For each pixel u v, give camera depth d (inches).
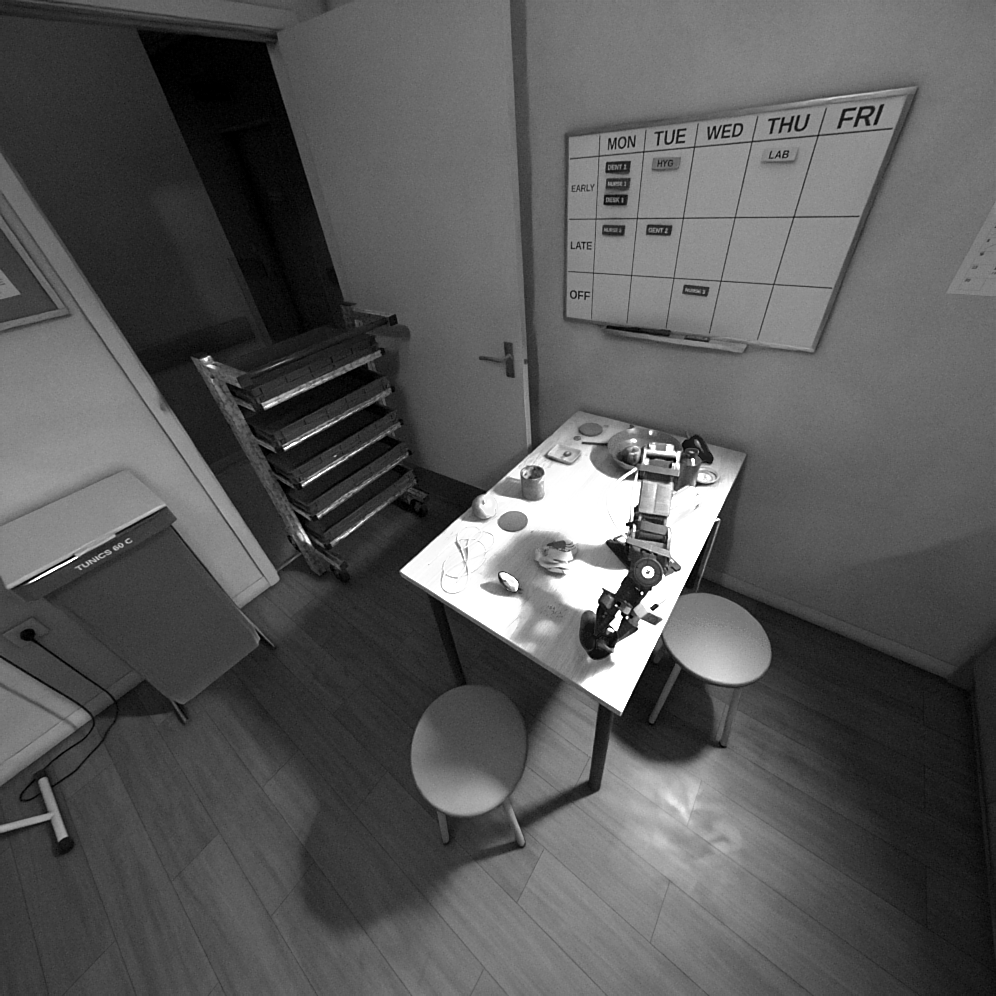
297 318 202.25
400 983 42.95
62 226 83.08
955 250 38.91
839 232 42.52
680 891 46.42
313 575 87.80
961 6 32.17
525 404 71.85
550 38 48.53
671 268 53.48
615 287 59.02
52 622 59.92
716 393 59.07
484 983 42.47
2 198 45.03
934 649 60.17
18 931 48.55
